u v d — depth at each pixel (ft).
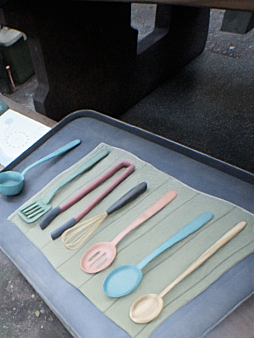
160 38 3.808
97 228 1.706
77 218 1.741
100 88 3.895
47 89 3.482
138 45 3.916
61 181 2.000
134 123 4.352
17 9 2.618
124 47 3.603
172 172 1.682
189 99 4.141
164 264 1.450
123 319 1.404
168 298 1.364
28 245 1.862
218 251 1.372
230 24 1.148
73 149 2.112
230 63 4.156
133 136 1.936
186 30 3.945
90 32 3.197
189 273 1.380
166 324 1.322
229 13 1.122
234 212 1.424
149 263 1.483
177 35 3.927
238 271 1.300
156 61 4.084
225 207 1.454
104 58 3.566
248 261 1.302
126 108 4.481
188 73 4.402
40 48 3.033
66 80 3.505
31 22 2.775
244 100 3.749
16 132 2.589
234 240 1.363
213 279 1.320
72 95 3.725
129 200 1.646
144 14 6.259
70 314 1.532
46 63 3.193
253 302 1.263
